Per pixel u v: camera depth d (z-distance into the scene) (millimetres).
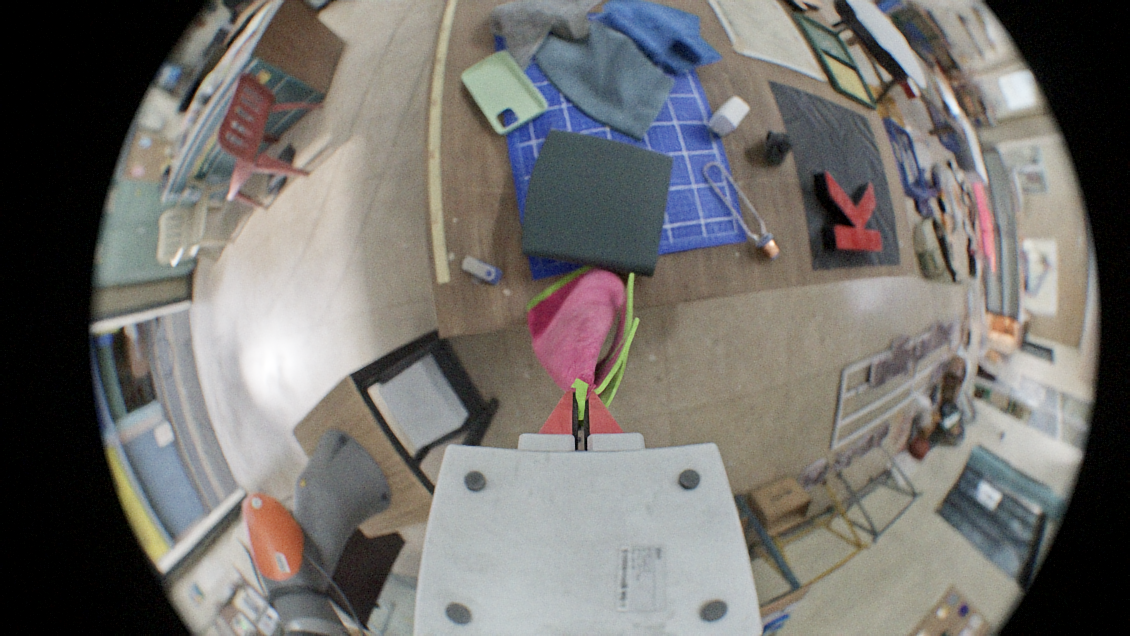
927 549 574
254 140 494
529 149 391
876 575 752
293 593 120
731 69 379
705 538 65
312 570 209
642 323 1260
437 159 385
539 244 364
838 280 450
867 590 694
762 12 338
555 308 427
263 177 951
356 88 957
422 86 1017
